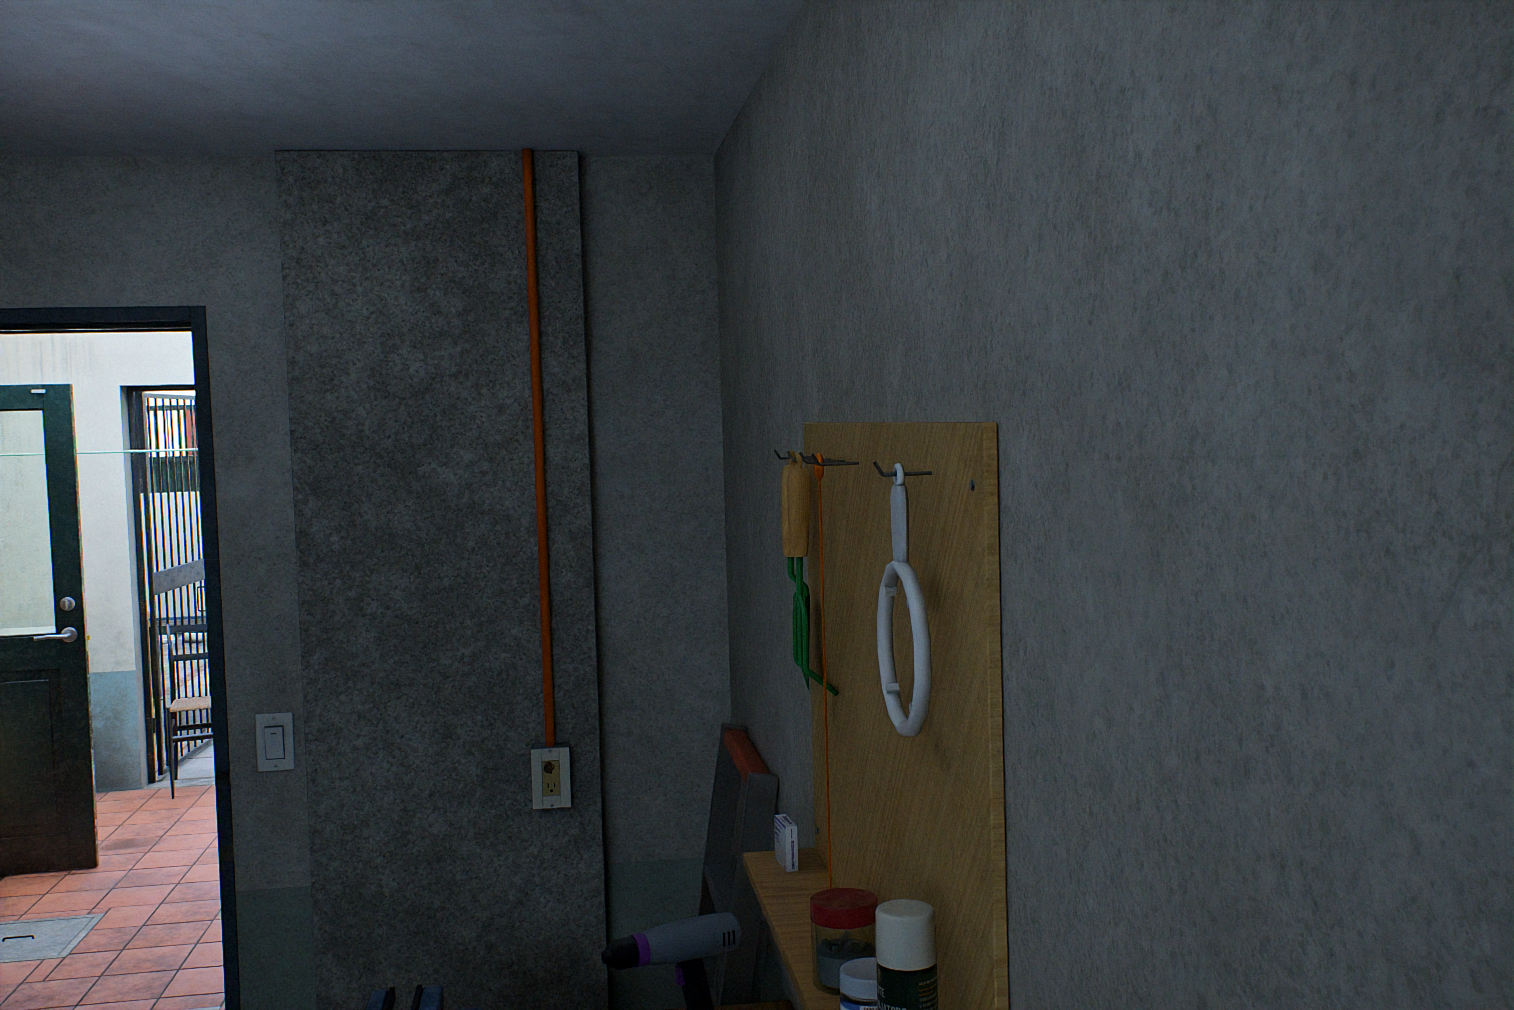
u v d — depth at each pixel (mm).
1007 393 1117
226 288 2913
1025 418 1076
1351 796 650
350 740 2923
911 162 1385
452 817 2959
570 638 2970
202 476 2925
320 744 2916
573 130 2724
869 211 1574
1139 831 891
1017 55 1066
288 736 2974
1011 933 1161
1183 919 833
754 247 2473
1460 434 562
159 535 8773
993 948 1167
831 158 1774
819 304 1890
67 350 7437
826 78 1787
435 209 2884
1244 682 746
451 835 2961
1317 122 657
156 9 1891
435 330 2898
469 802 2962
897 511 1287
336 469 2888
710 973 2829
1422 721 594
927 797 1362
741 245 2640
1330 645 662
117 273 2884
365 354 2883
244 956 2994
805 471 1772
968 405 1223
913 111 1371
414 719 2938
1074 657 992
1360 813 643
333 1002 2950
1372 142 615
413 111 2526
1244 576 741
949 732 1274
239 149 2830
